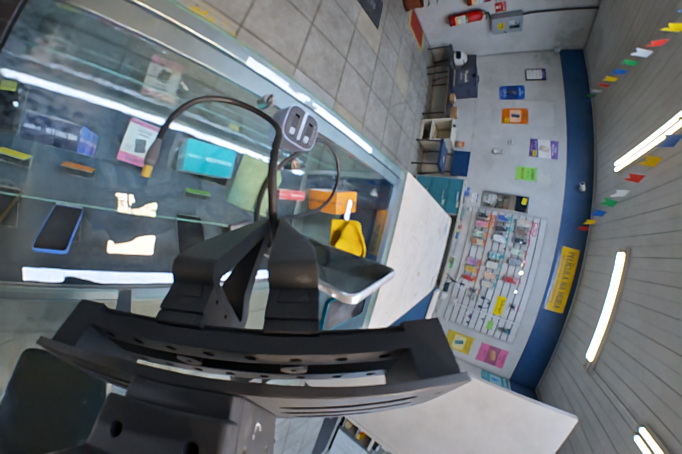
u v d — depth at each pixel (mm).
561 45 1823
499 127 2610
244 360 57
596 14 1115
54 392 66
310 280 72
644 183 840
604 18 995
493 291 2429
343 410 51
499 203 2539
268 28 1004
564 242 1909
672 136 432
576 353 1300
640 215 873
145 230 456
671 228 548
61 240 250
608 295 1062
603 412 639
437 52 3119
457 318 2686
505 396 797
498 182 2586
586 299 1458
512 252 2312
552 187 2073
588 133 1737
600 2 958
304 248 87
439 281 2977
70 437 51
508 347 2143
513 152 2460
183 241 455
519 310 2149
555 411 599
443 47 2817
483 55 2767
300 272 72
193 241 476
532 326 2003
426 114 3296
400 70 2323
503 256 2373
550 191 2088
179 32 137
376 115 2067
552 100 2062
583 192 1787
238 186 212
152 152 139
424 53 2899
